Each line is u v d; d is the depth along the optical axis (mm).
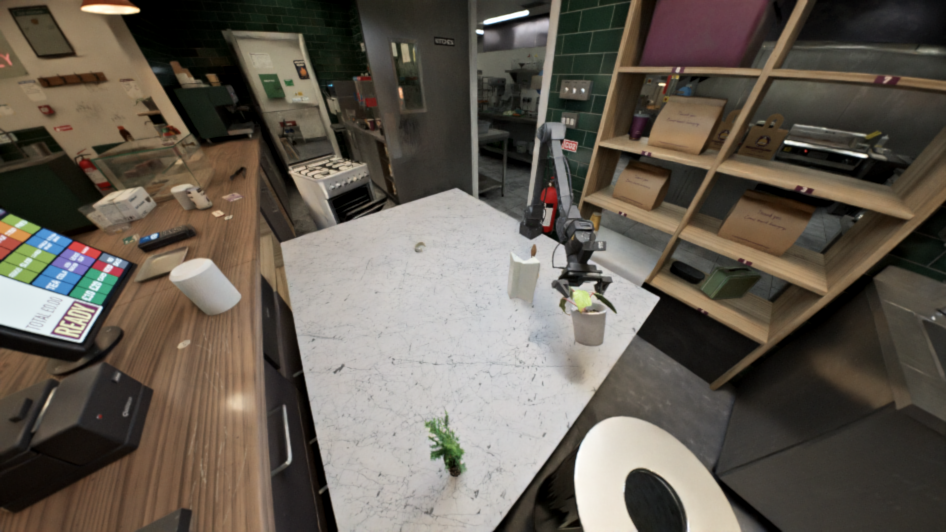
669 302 1405
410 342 763
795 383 892
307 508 502
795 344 1046
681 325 1398
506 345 758
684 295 1331
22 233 464
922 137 2869
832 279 889
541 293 942
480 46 8418
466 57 2041
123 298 698
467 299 914
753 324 1166
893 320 669
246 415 459
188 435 425
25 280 419
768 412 933
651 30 1035
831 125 3482
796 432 743
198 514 341
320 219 2420
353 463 514
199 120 2414
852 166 3066
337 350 735
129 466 379
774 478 788
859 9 2420
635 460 570
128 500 344
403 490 481
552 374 683
